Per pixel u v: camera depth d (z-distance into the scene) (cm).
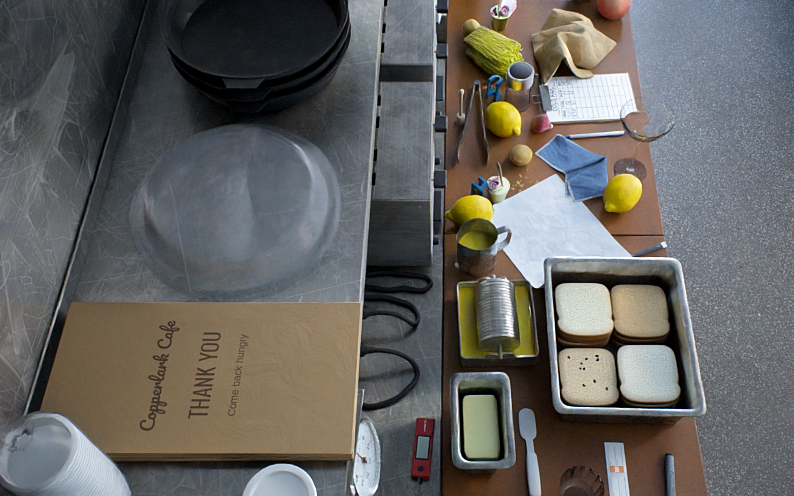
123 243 94.0
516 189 185.2
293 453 77.8
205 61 103.4
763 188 292.6
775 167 297.5
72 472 64.7
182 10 106.4
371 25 112.5
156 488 79.0
